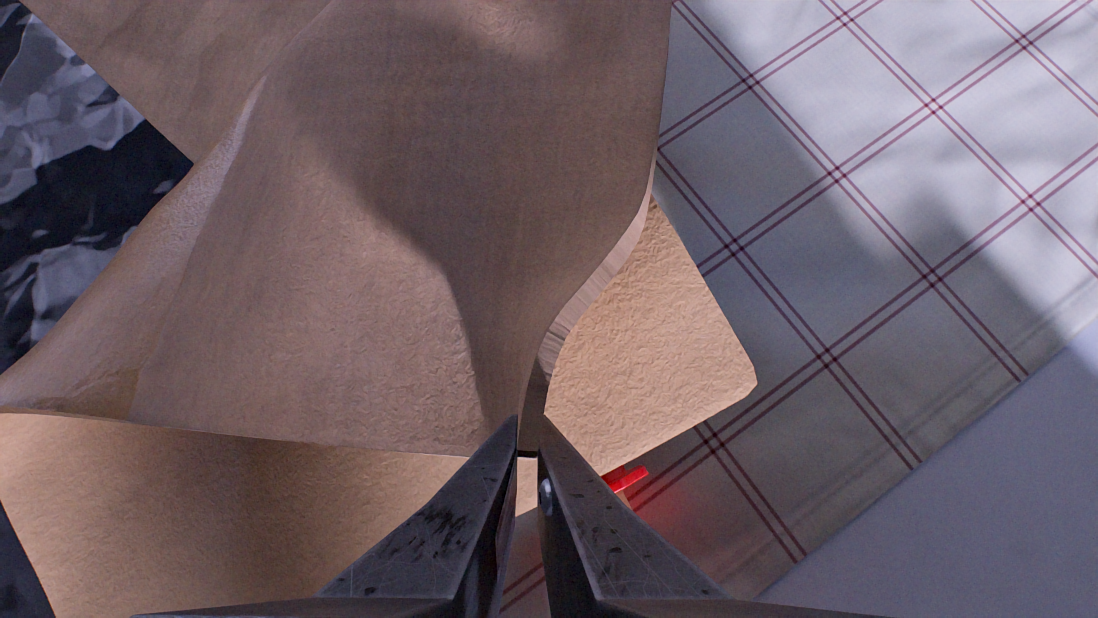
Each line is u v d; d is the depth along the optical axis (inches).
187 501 6.72
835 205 7.66
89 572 6.61
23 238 7.88
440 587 2.69
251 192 6.18
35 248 7.84
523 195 5.80
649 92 5.75
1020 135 7.82
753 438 6.95
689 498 6.80
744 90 8.15
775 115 8.03
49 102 8.39
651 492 6.83
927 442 6.85
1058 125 7.83
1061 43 8.15
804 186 7.75
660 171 7.88
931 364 7.08
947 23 8.31
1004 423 6.90
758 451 6.90
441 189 6.04
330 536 6.43
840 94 8.08
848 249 7.50
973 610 6.41
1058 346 7.08
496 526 3.63
